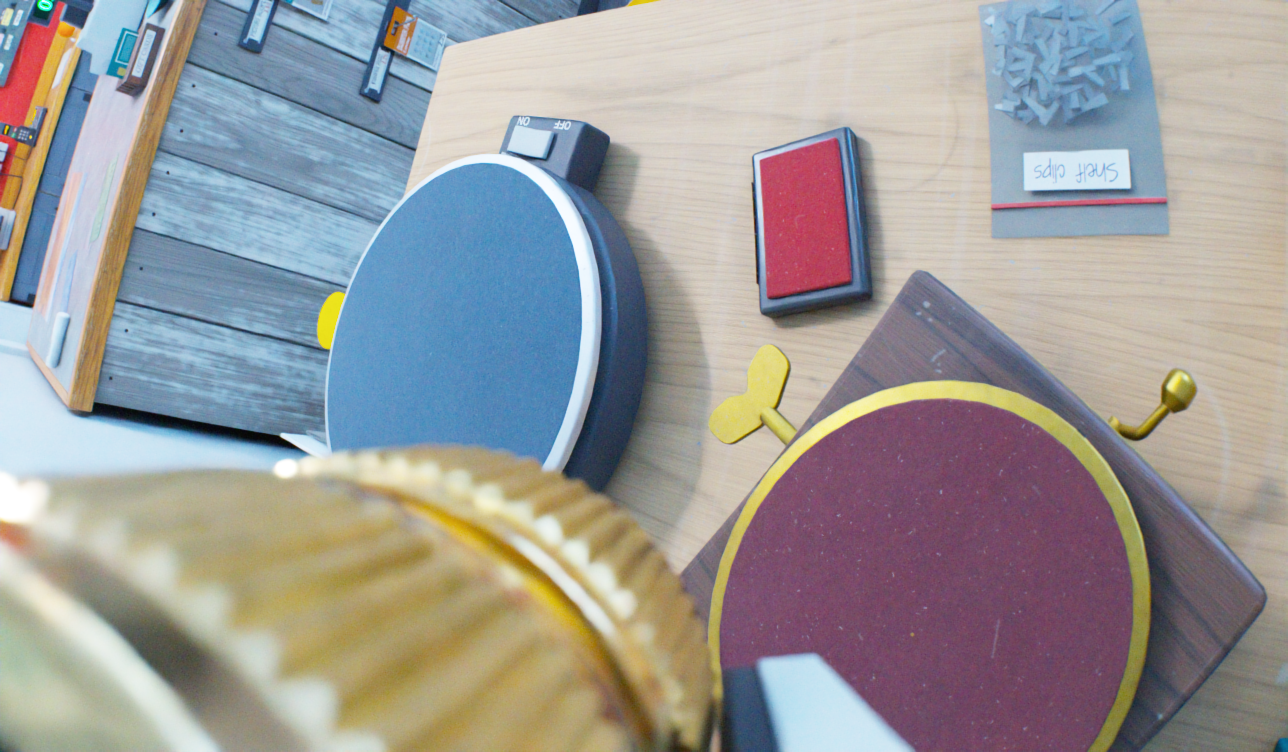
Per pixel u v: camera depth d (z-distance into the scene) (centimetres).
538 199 41.0
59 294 136.8
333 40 134.4
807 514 21.3
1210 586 12.5
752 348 35.7
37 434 94.9
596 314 36.9
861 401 20.9
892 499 19.4
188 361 126.8
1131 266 22.5
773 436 33.9
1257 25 17.8
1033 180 26.0
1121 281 22.8
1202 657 12.2
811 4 36.1
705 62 40.9
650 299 40.9
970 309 19.9
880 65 32.6
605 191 44.9
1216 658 11.8
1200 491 18.9
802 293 33.0
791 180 34.1
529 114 51.5
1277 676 14.3
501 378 40.4
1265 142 17.9
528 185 41.9
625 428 38.3
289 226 134.7
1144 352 21.7
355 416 49.8
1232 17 18.8
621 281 38.7
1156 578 13.9
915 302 21.2
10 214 262.3
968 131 28.8
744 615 22.0
